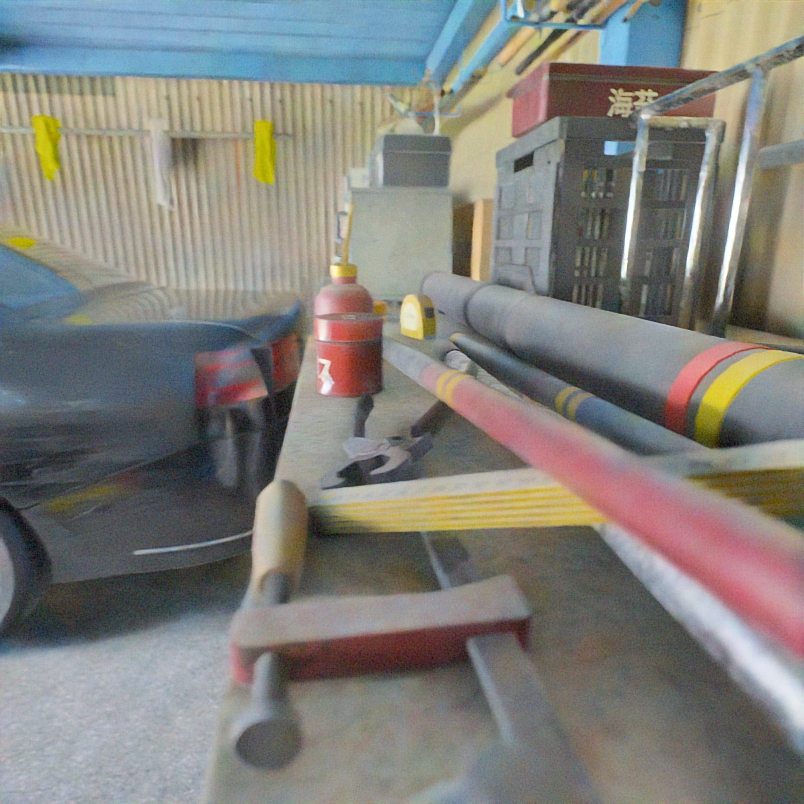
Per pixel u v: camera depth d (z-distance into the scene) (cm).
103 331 166.9
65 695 162.6
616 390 41.3
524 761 8.1
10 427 156.6
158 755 143.6
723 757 15.9
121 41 325.1
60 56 323.3
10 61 320.7
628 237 77.1
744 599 10.4
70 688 165.2
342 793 14.8
